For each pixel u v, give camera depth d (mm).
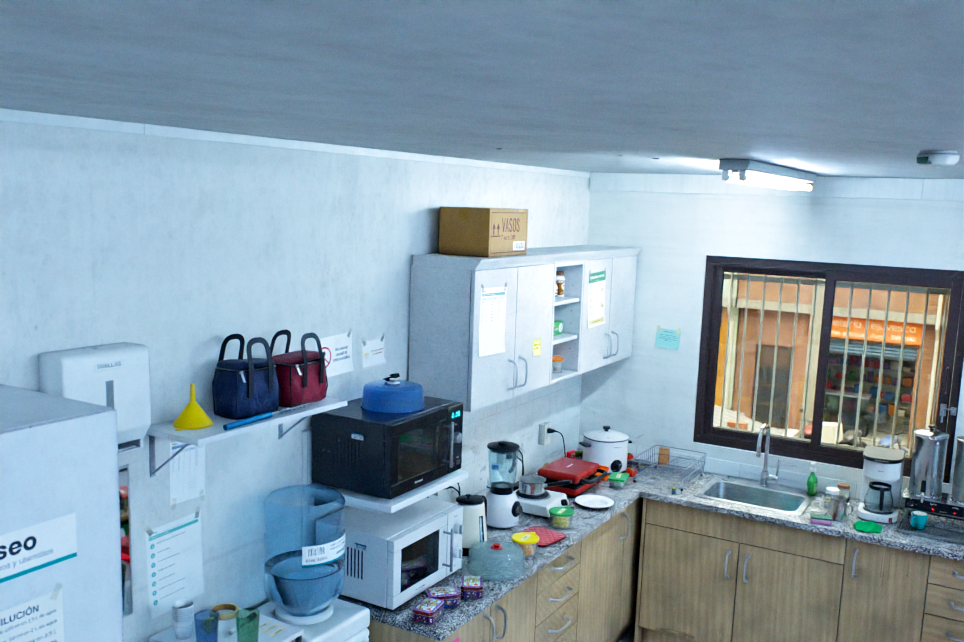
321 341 3347
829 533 4261
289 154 3098
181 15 957
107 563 2077
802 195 4651
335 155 3304
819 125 1918
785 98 1480
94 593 2055
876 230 4535
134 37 1108
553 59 1163
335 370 3429
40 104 2077
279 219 3090
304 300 3243
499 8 867
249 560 3142
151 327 2677
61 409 2029
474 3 848
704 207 4948
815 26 898
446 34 1013
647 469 5109
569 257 4341
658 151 3018
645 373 5229
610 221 5227
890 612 4205
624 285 5026
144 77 1503
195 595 2933
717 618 4626
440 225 3836
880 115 1683
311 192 3214
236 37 1082
